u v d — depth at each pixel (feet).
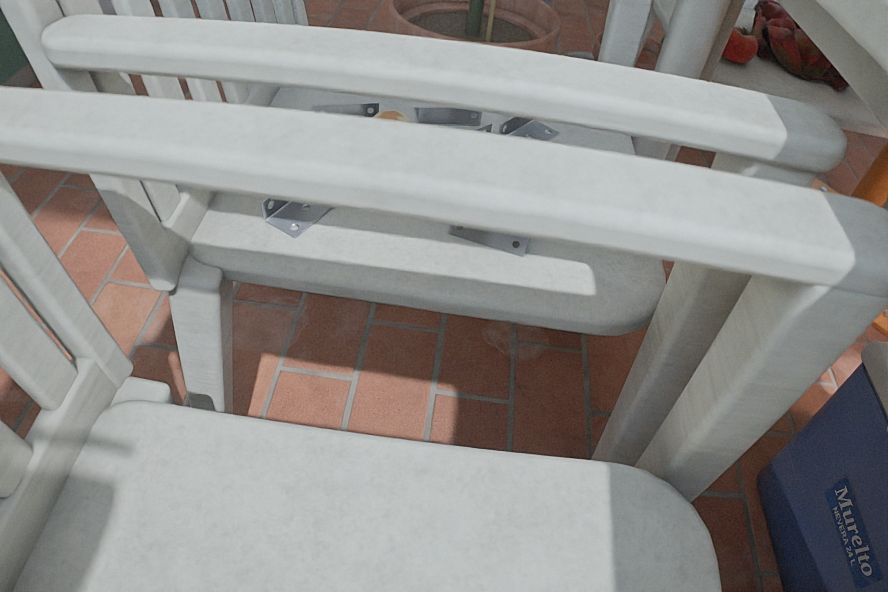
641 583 1.155
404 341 3.292
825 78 3.010
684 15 2.233
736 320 1.075
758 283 0.997
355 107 2.151
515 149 0.861
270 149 0.806
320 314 3.361
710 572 1.179
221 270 1.665
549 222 0.801
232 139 0.815
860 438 2.121
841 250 0.791
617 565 1.179
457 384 3.134
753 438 1.189
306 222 1.786
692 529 1.245
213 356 1.863
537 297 1.678
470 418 3.002
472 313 1.680
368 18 6.194
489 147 0.857
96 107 0.848
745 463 2.950
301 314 3.347
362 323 3.348
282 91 2.312
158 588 1.052
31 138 0.800
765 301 0.965
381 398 3.030
